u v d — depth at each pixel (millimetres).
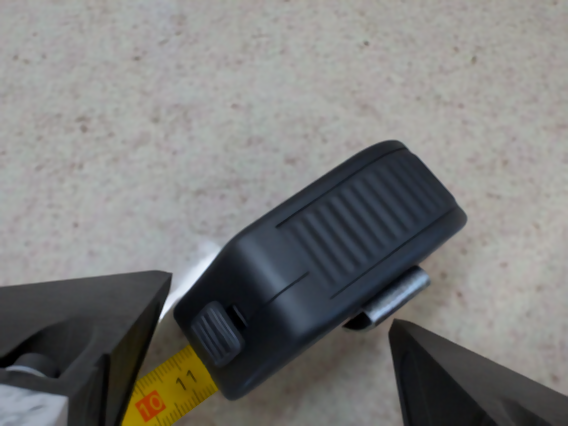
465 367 90
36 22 157
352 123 146
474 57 156
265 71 152
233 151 142
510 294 129
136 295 89
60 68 151
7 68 150
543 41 159
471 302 128
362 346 123
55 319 70
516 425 72
